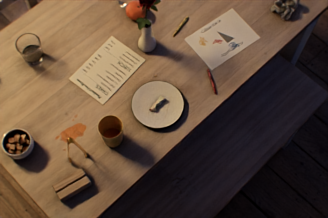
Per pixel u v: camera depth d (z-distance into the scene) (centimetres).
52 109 162.6
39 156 156.2
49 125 160.4
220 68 169.4
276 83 200.6
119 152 157.1
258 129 192.7
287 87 200.0
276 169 234.2
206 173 185.5
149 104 163.0
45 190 152.1
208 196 182.1
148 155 156.9
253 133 192.0
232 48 172.5
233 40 173.8
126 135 159.4
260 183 231.3
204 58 170.8
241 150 189.3
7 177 230.8
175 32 173.8
